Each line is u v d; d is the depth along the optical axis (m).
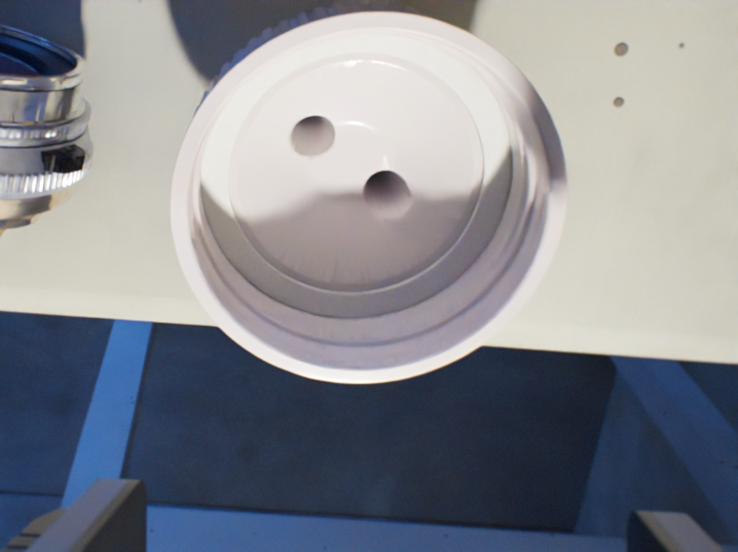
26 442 1.114
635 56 0.194
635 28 0.192
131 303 0.218
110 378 0.613
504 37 0.193
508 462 1.121
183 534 0.458
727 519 0.566
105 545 0.112
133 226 0.209
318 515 1.154
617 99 0.197
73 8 0.191
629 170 0.203
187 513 0.475
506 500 1.142
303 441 1.111
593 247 0.210
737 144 0.201
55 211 0.208
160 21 0.192
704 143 0.201
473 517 1.151
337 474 1.129
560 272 0.213
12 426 1.106
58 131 0.161
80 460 0.531
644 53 0.194
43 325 1.055
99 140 0.202
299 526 0.472
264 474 1.129
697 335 0.219
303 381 1.080
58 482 1.135
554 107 0.198
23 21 0.192
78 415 1.099
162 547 0.447
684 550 0.104
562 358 1.067
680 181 0.204
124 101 0.198
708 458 0.592
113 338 0.662
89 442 0.547
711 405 0.641
